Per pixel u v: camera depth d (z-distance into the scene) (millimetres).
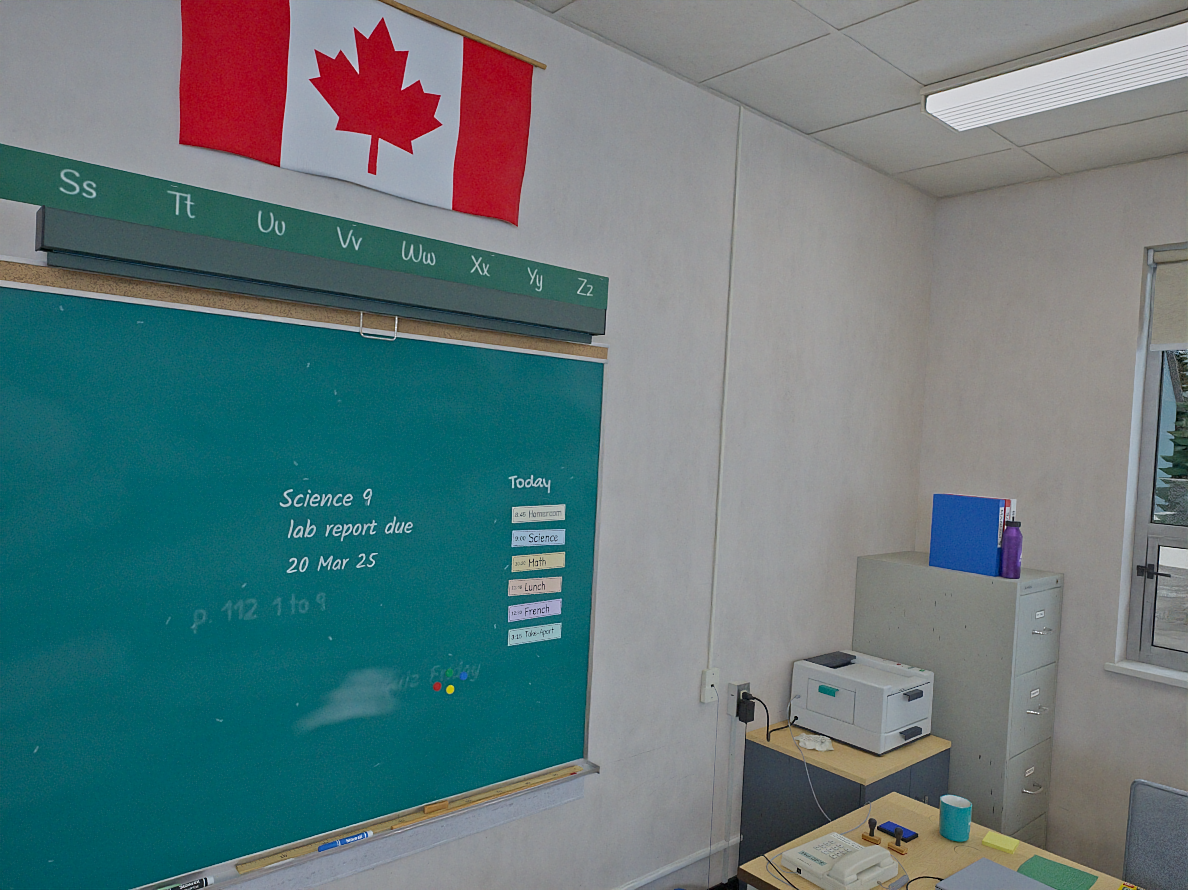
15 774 1576
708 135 2776
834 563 3421
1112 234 3273
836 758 2876
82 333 1609
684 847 2893
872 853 1996
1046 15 2176
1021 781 3162
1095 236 3319
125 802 1704
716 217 2824
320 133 1886
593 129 2445
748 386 2988
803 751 2925
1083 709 3314
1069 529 3367
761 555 3093
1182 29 2124
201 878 1808
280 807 1920
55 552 1600
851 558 3505
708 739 2947
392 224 2039
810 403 3247
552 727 2450
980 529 3199
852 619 3537
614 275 2531
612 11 2278
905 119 2917
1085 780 3303
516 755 2367
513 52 2218
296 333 1885
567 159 2387
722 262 2858
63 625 1615
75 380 1606
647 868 2773
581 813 2562
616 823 2665
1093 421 3309
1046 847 3406
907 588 3357
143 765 1723
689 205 2733
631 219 2565
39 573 1584
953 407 3739
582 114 2415
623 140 2526
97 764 1667
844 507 3448
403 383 2069
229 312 1781
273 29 1811
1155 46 2170
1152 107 2714
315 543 1941
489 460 2251
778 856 2095
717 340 2862
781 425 3131
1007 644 3058
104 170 1628
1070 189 3392
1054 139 3024
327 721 1985
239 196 1797
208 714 1803
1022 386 3517
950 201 3771
